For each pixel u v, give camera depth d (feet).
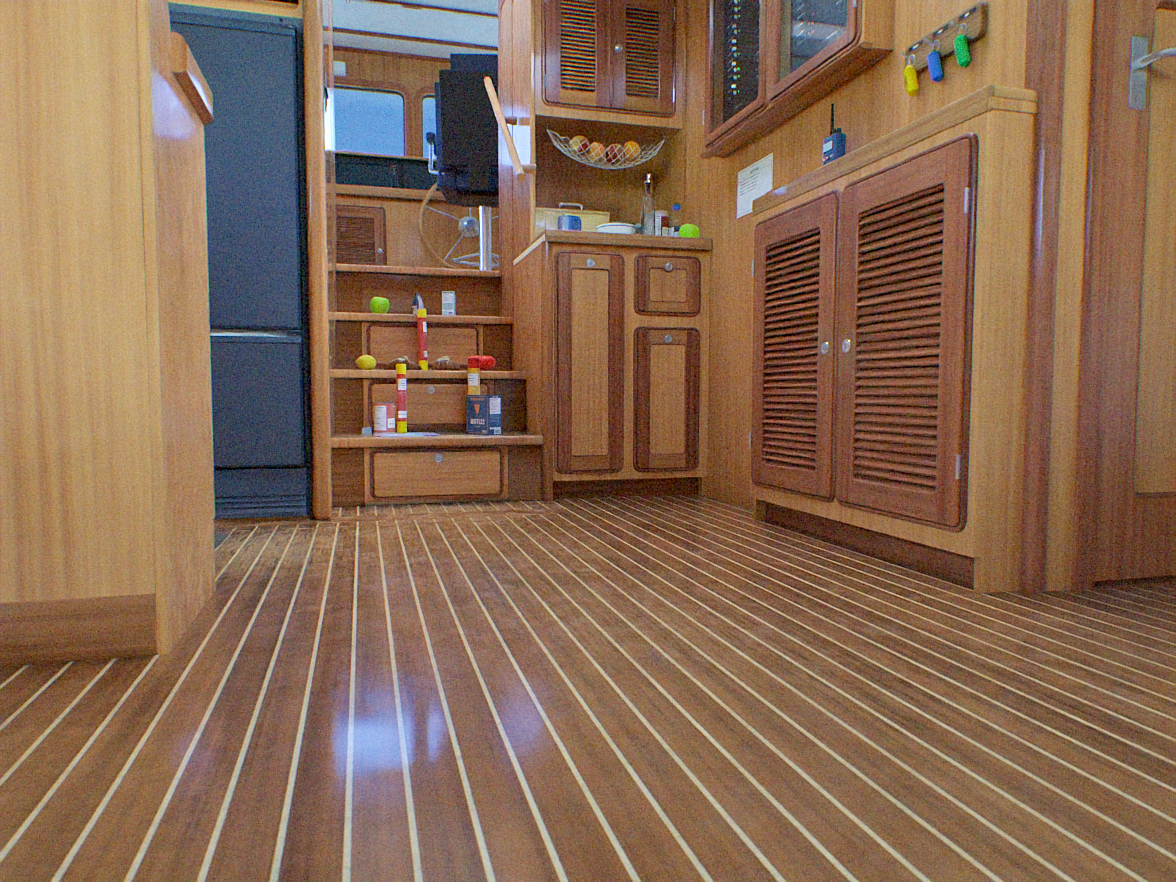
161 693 3.337
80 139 3.609
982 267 4.887
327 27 9.160
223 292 7.426
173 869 2.109
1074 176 4.952
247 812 2.395
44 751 2.798
